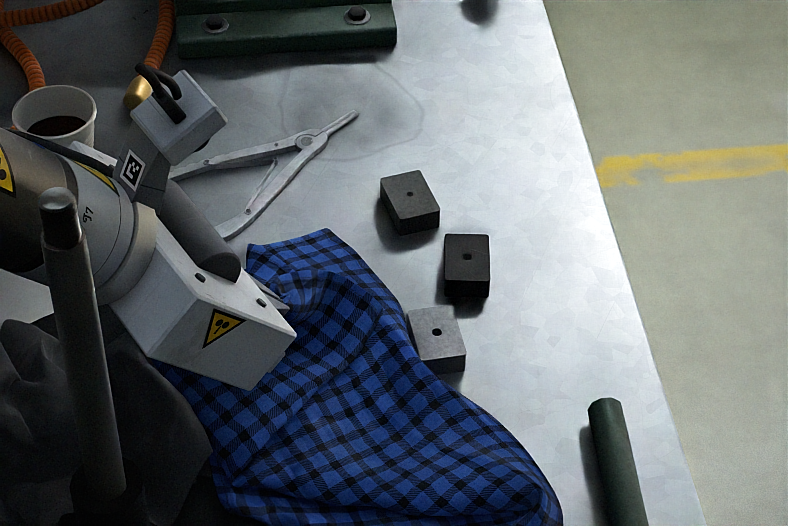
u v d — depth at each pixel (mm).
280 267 1076
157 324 824
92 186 809
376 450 999
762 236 2438
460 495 958
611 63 2719
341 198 1167
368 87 1254
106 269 822
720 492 2108
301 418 1001
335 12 1289
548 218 1156
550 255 1130
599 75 2697
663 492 991
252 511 964
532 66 1275
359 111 1234
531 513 946
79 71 1261
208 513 974
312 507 972
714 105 2648
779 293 2357
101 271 821
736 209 2478
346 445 997
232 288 869
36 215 774
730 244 2425
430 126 1223
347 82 1257
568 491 990
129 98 1219
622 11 2819
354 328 1040
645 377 1054
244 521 971
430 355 1043
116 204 821
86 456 822
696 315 2324
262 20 1280
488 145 1209
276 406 989
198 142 823
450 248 1111
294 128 1219
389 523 962
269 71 1265
